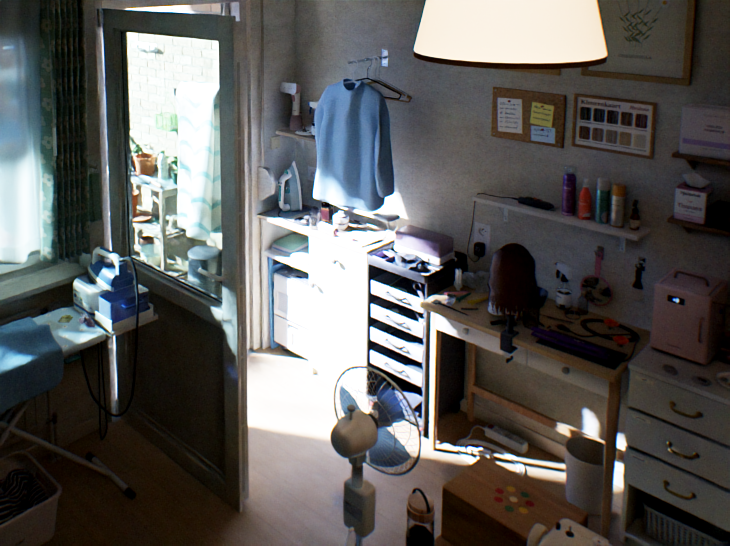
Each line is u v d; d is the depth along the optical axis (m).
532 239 3.403
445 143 3.695
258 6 4.156
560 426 3.335
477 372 3.697
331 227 3.920
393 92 3.899
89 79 3.456
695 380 2.603
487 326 3.106
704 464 2.576
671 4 2.861
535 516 1.862
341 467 3.364
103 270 3.181
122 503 3.159
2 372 2.718
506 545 1.837
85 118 3.246
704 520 2.875
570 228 3.264
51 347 2.883
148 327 3.523
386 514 3.072
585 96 3.140
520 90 3.357
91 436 3.616
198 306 3.144
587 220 3.105
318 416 3.748
